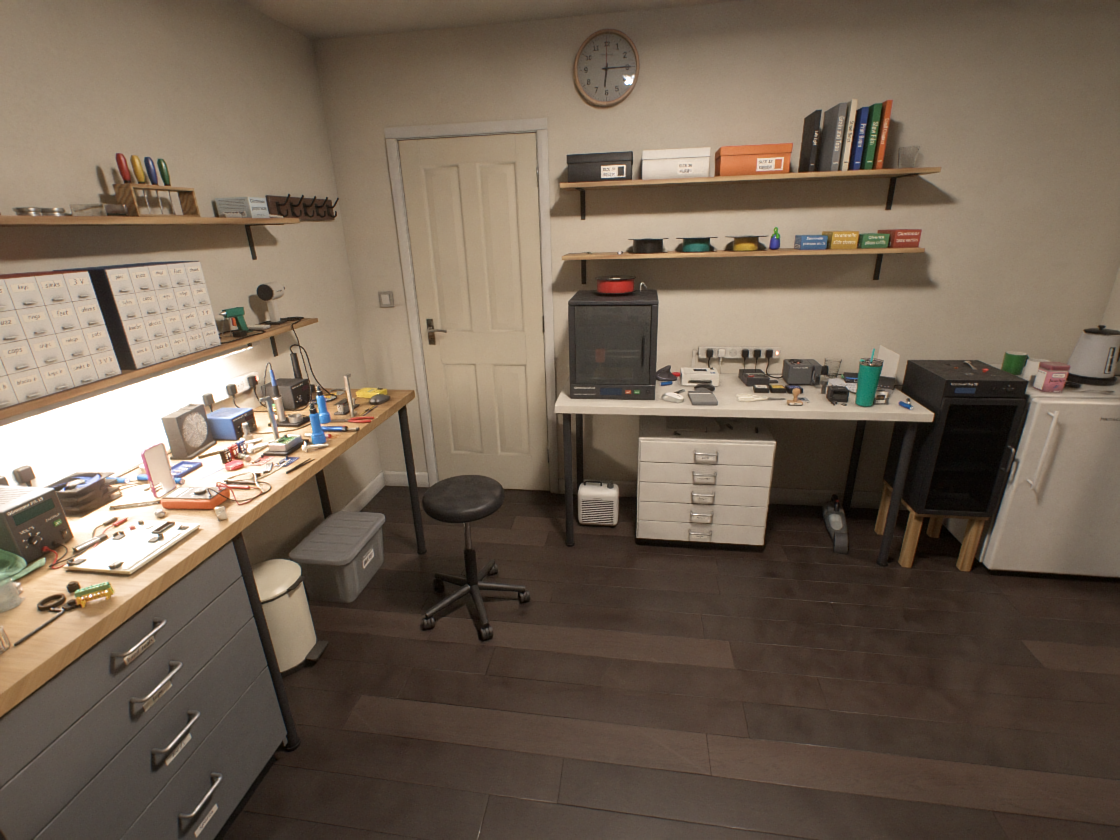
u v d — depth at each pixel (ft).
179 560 3.983
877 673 6.251
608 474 10.394
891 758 5.270
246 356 7.240
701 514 8.287
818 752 5.352
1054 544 7.494
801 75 7.674
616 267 9.003
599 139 8.363
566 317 9.434
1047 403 6.860
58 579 3.805
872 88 7.600
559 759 5.364
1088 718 5.619
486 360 9.958
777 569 8.156
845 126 7.310
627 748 5.454
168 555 4.050
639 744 5.492
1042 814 4.741
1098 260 7.912
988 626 6.905
